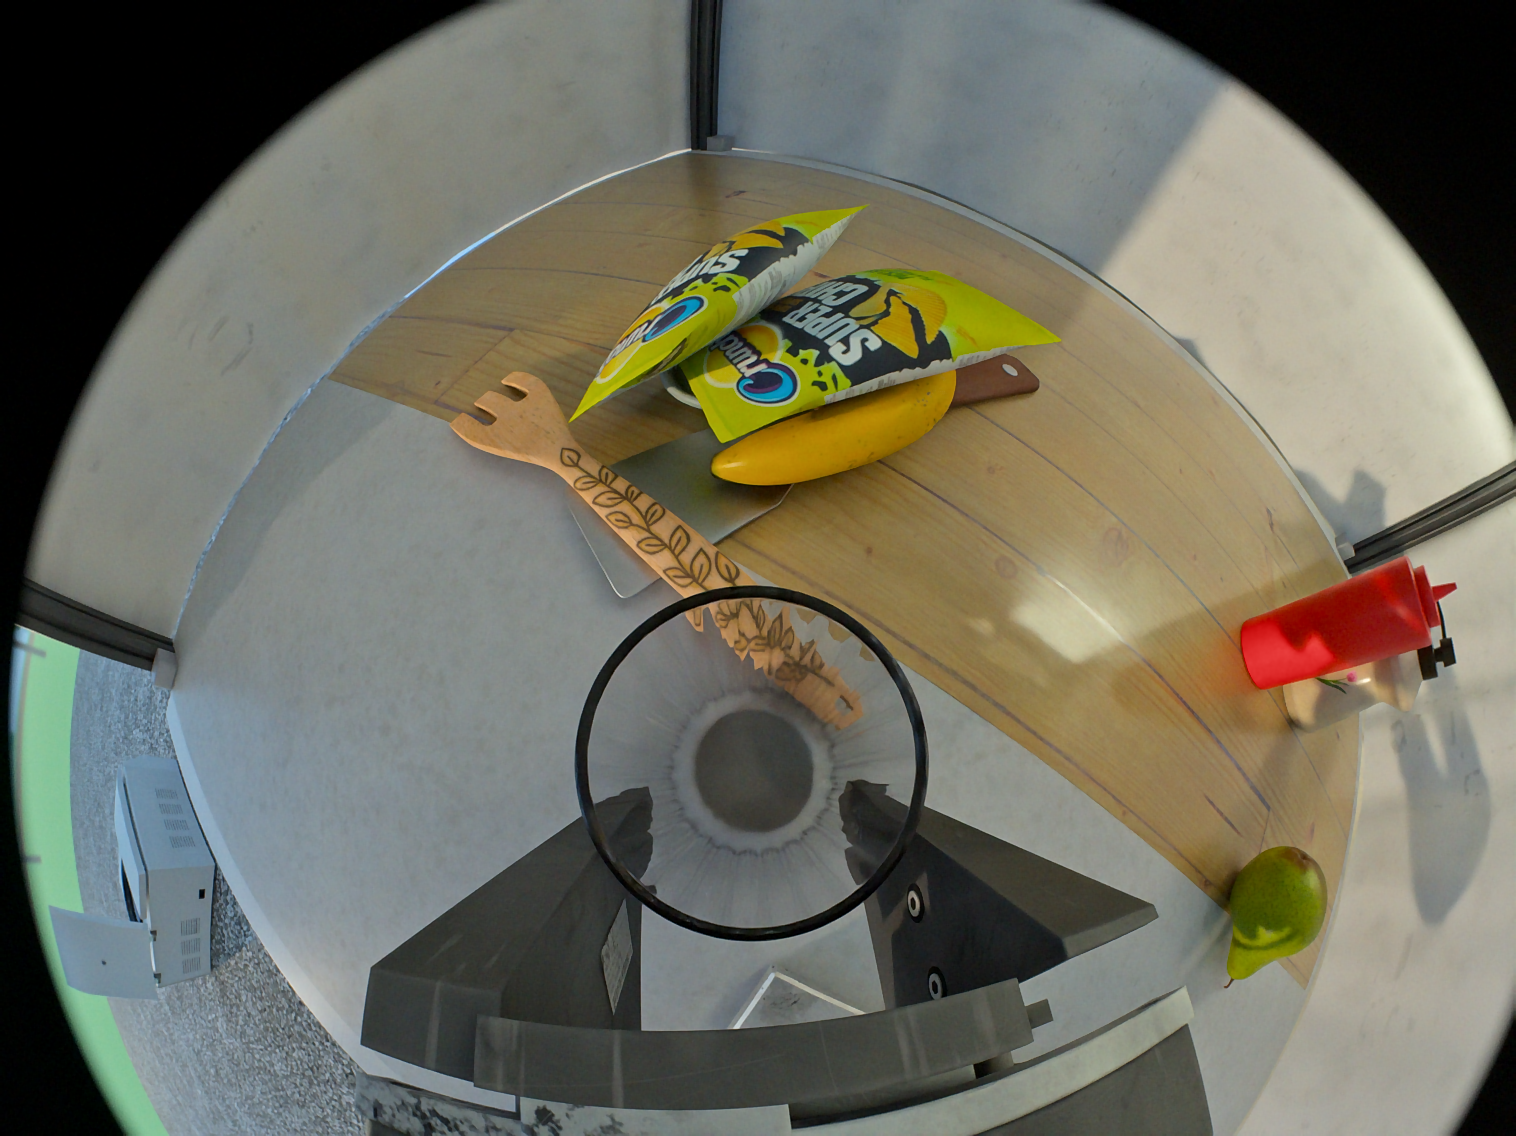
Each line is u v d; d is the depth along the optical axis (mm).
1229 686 211
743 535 190
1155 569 214
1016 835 184
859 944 172
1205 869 192
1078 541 209
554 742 172
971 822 183
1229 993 184
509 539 182
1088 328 256
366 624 169
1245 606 225
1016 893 56
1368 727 240
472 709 170
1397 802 171
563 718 174
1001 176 223
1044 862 66
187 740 135
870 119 199
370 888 152
